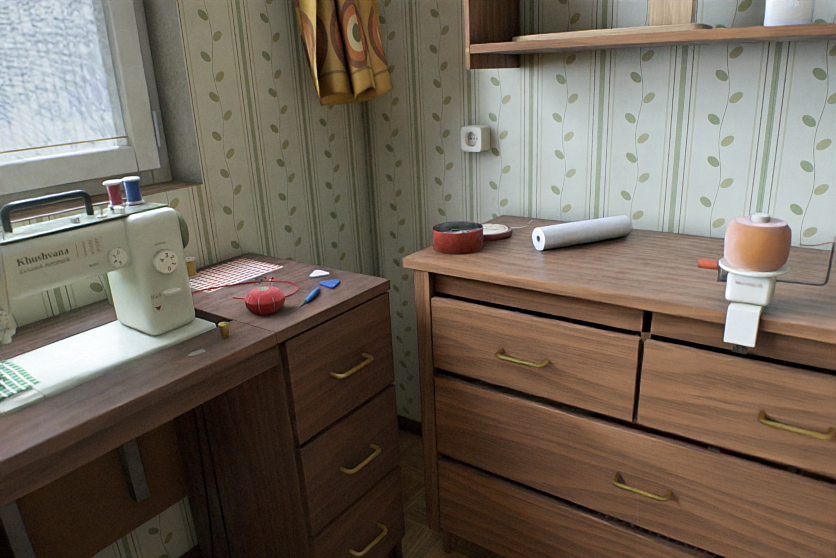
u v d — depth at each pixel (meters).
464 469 1.336
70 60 1.193
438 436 1.349
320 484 1.165
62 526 1.187
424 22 1.560
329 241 1.740
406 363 1.968
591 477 1.138
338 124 1.695
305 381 1.086
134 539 1.354
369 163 1.811
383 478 1.350
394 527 1.413
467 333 1.213
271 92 1.484
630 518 1.113
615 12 1.280
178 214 1.034
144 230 0.944
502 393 1.216
